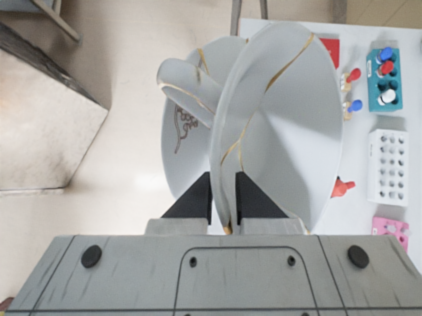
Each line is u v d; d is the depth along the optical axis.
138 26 1.435
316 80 0.134
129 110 1.393
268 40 0.096
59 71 1.200
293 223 0.086
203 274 0.057
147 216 1.331
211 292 0.054
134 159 1.365
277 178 0.167
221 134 0.088
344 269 0.058
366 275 0.057
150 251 0.062
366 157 0.451
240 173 0.113
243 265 0.059
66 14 1.478
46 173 1.151
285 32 0.100
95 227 1.348
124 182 1.358
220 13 1.402
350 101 0.462
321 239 0.064
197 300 0.053
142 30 1.430
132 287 0.055
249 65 0.098
